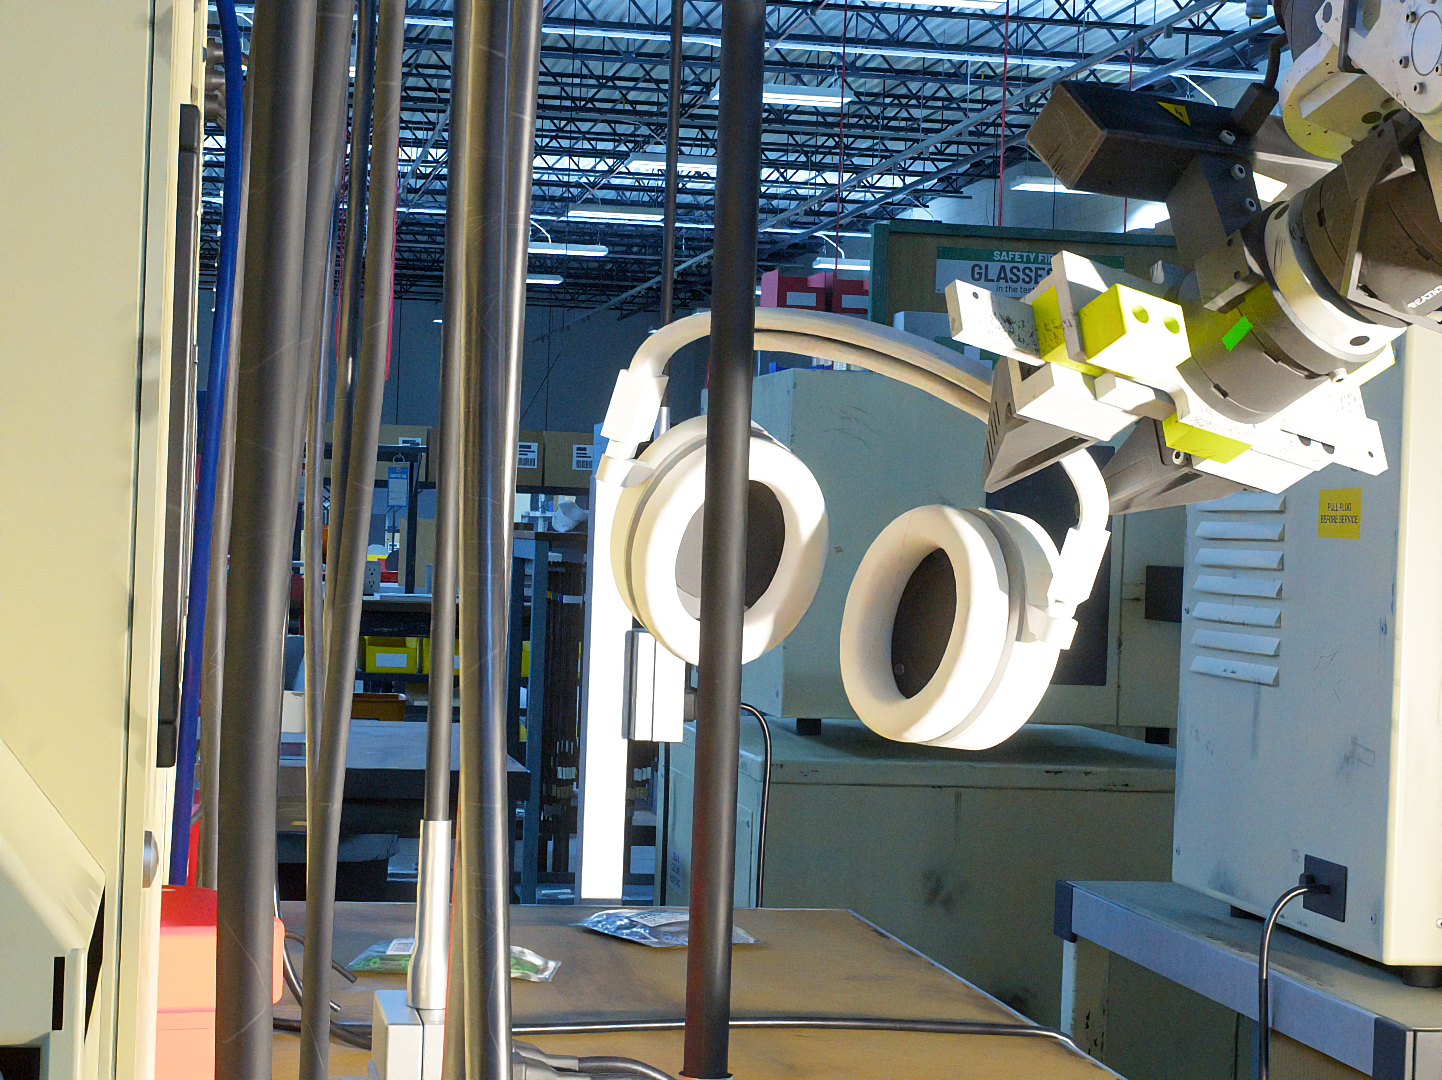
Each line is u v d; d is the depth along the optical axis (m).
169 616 0.455
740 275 0.791
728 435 0.790
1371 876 2.062
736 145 0.791
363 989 2.150
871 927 2.588
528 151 0.589
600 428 9.236
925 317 7.508
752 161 0.792
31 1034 0.282
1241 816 2.320
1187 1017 3.245
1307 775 2.187
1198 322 1.002
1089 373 1.013
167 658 0.455
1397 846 2.036
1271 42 1.032
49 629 0.340
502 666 0.450
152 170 0.342
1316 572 2.184
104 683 0.341
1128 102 1.019
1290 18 1.001
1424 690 2.038
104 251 0.341
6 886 0.281
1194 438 1.020
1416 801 2.038
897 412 3.244
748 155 0.791
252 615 0.360
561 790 7.511
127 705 0.342
